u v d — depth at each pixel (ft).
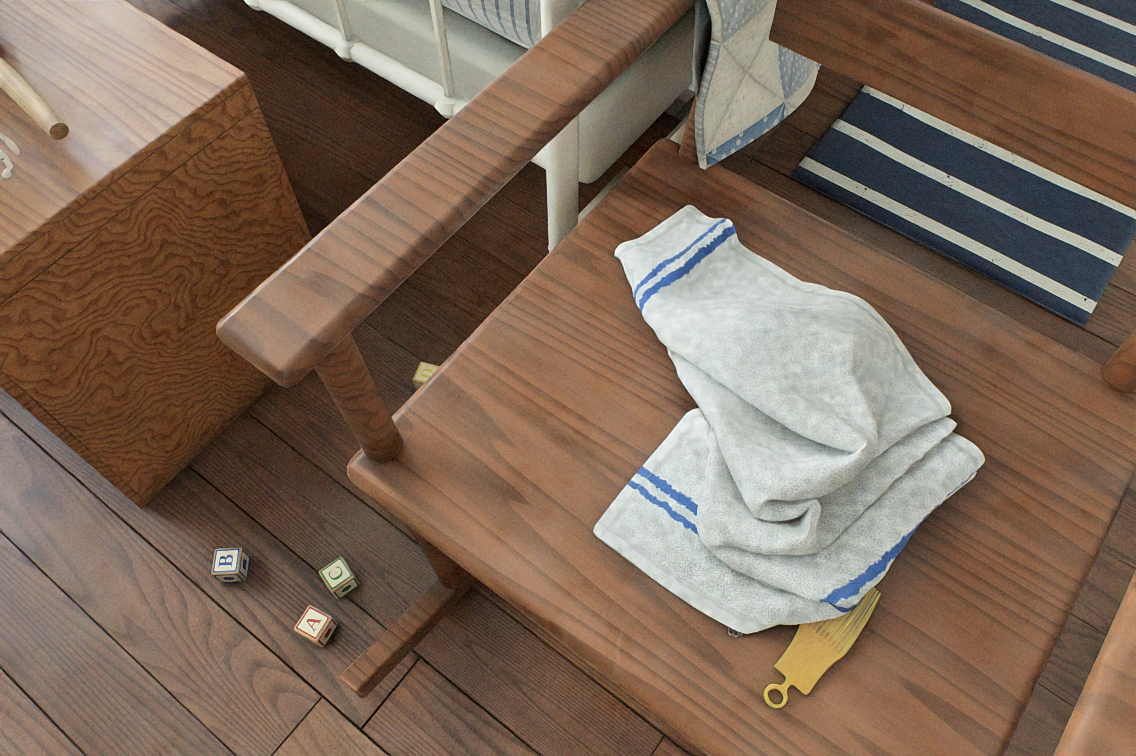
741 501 2.163
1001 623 2.094
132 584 3.586
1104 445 2.328
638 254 2.575
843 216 4.547
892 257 2.648
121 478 3.541
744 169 4.723
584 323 2.529
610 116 3.112
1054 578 2.148
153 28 3.073
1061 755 1.327
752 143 4.808
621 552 2.172
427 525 2.229
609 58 2.079
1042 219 4.503
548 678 3.395
